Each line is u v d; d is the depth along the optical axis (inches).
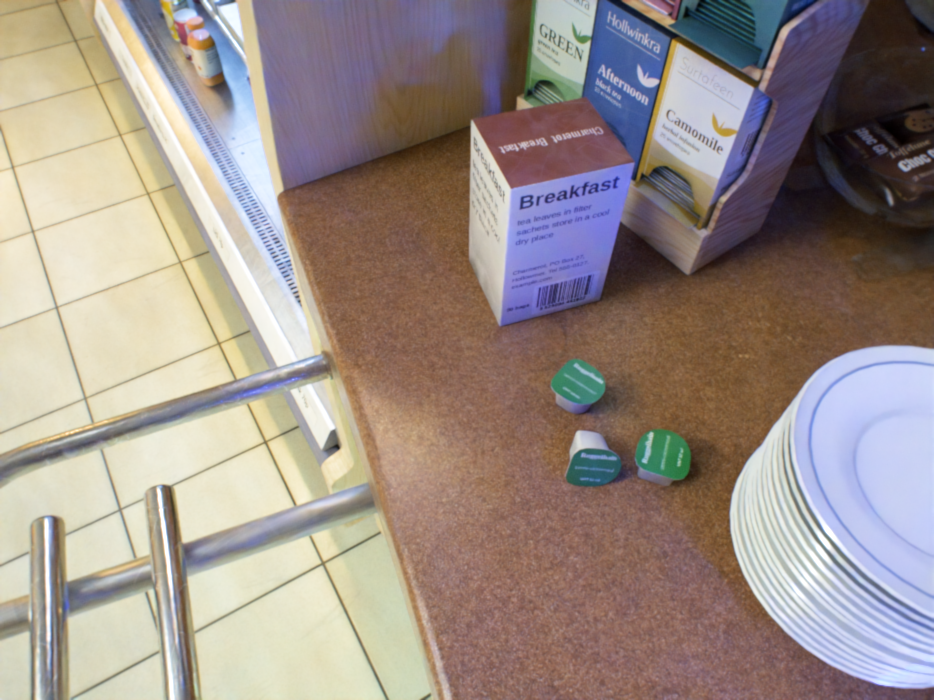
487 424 18.82
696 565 16.58
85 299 65.90
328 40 21.26
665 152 20.53
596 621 15.77
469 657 15.28
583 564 16.55
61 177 76.28
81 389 59.86
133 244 70.32
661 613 15.90
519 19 24.44
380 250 22.67
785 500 13.77
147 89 66.05
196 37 64.34
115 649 47.36
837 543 12.31
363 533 52.52
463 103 25.83
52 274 67.74
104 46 79.37
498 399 19.30
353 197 24.19
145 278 67.60
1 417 58.09
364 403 19.16
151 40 72.13
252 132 63.43
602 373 19.88
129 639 47.76
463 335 20.63
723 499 17.60
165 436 57.23
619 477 17.93
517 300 20.08
